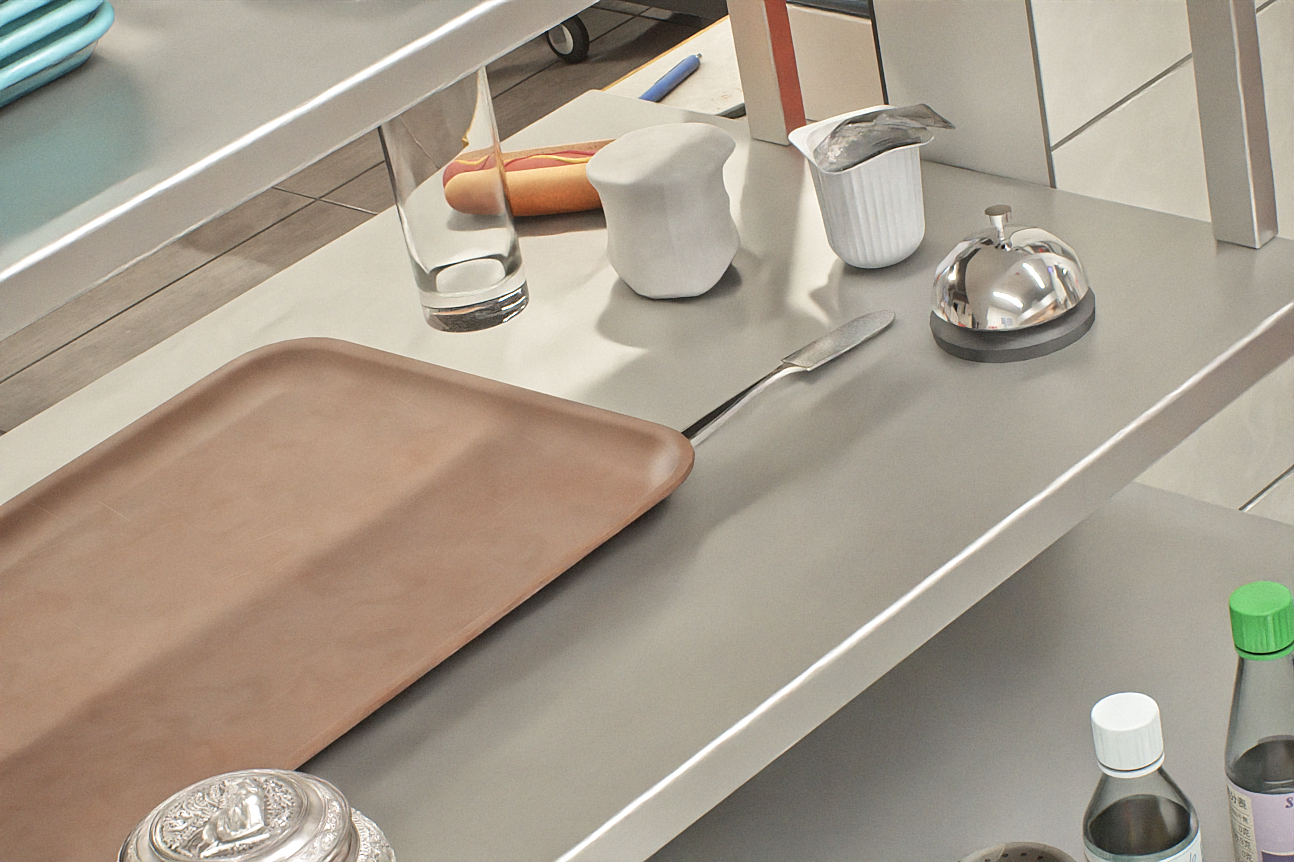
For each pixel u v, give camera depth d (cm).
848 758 188.2
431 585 174.2
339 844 146.9
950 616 169.0
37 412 424.3
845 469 177.7
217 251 454.9
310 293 206.2
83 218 133.2
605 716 162.2
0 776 166.1
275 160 138.4
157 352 203.0
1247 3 184.4
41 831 161.5
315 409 192.6
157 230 135.0
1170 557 199.7
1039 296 183.2
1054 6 197.7
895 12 203.7
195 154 136.6
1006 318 183.3
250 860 145.4
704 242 196.0
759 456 180.4
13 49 142.0
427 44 142.9
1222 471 219.5
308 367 195.7
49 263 131.7
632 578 172.2
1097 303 188.1
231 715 167.2
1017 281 183.3
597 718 162.1
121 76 144.9
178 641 173.9
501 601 168.6
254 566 179.0
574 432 183.6
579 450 182.8
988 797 183.0
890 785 185.4
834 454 179.2
